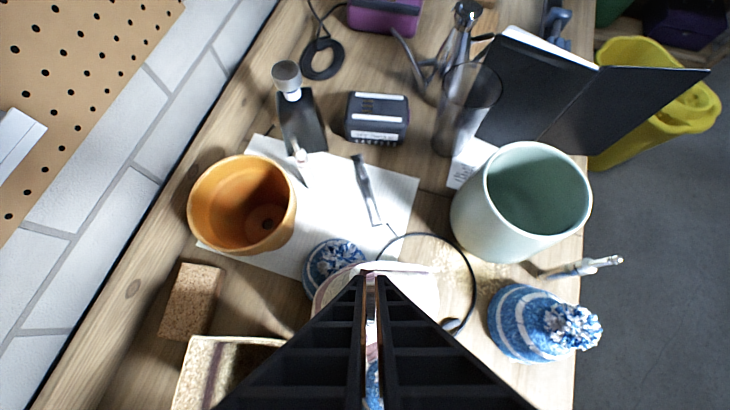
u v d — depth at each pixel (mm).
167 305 444
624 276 1348
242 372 412
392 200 532
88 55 295
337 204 530
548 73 403
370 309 122
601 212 1461
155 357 444
